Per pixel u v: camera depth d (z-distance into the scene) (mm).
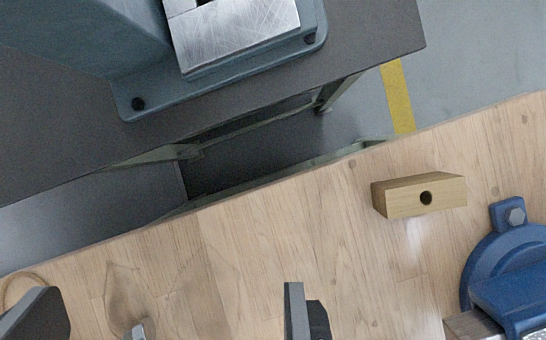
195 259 376
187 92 362
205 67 336
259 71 365
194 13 320
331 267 366
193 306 382
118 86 366
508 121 339
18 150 401
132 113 368
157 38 306
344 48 364
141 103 359
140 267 382
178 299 382
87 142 393
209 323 382
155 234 377
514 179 344
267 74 372
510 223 331
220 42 321
